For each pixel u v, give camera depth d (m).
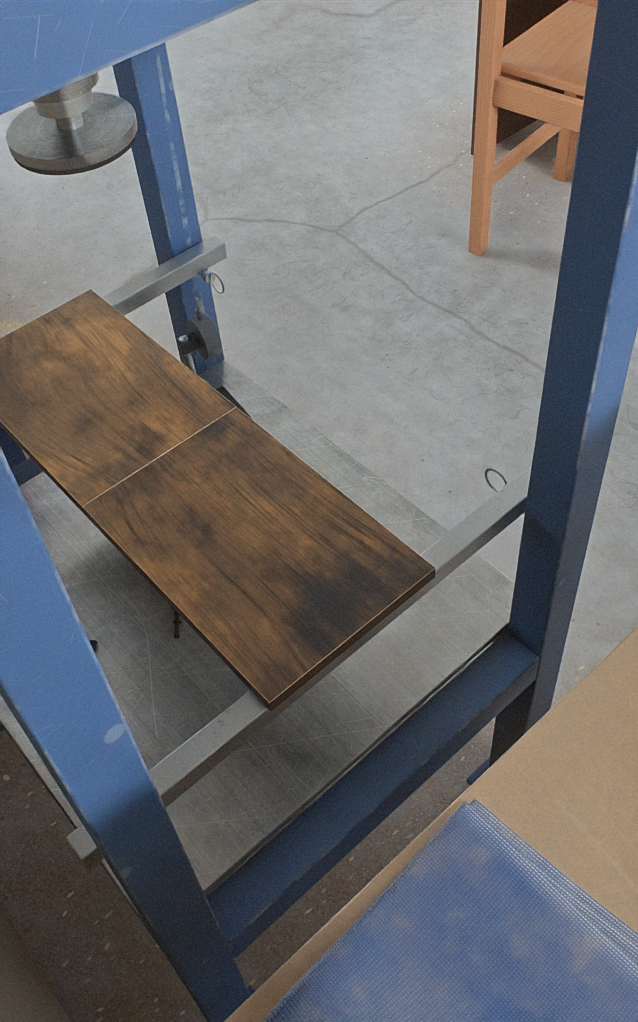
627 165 0.633
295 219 2.406
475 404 1.928
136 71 1.084
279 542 0.917
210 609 0.873
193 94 2.879
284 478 0.970
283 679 0.819
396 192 2.447
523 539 0.977
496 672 1.073
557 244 2.250
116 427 1.038
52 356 1.125
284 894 0.939
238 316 2.173
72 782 0.576
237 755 1.020
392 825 1.384
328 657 0.834
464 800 0.558
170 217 1.228
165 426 1.033
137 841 0.673
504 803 0.555
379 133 2.644
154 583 0.900
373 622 0.857
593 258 0.700
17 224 2.495
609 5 0.581
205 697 1.069
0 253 2.414
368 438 1.891
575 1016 0.477
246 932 0.925
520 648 1.090
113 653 1.116
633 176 0.635
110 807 0.622
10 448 1.522
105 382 1.087
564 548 0.937
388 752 1.021
